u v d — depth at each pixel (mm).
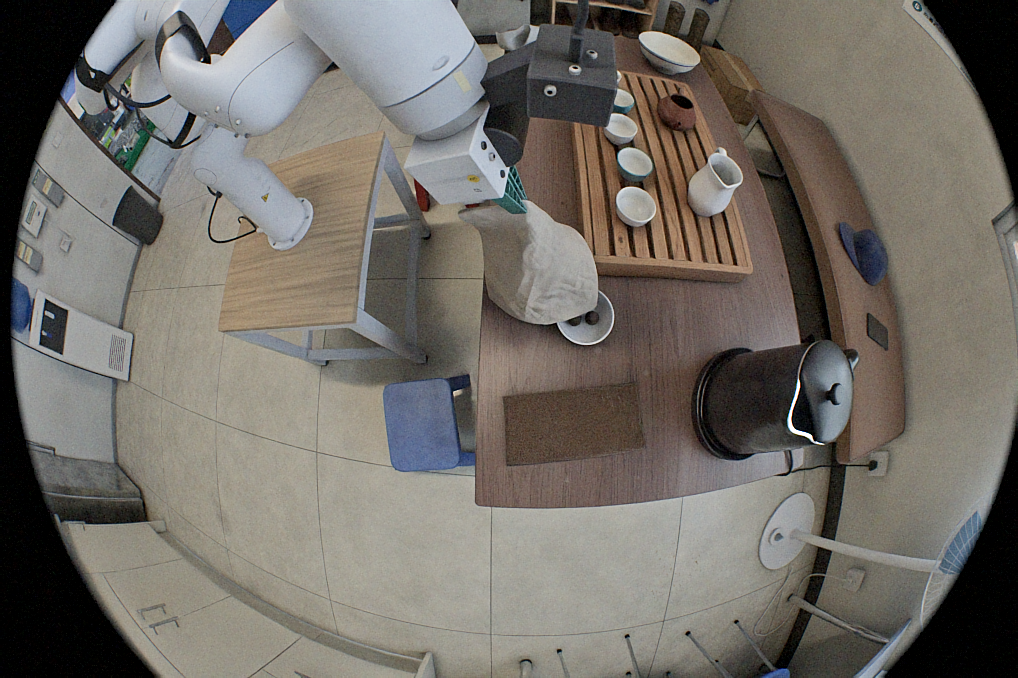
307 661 453
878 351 550
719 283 516
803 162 720
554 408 458
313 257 568
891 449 527
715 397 412
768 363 328
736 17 1144
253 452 913
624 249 476
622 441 441
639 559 825
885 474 521
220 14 101
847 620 301
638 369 480
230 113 114
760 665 563
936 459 282
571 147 594
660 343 490
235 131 134
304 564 801
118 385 946
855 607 337
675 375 476
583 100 148
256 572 760
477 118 192
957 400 244
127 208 870
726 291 512
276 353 1018
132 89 108
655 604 767
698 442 447
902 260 548
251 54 98
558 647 730
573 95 146
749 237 542
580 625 758
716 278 498
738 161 597
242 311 541
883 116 463
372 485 903
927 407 389
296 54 120
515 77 159
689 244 478
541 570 827
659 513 867
